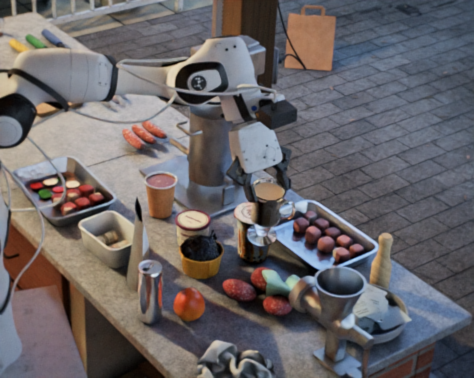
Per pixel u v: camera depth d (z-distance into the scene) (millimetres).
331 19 5776
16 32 3935
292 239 2854
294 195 3048
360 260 2744
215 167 2918
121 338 2948
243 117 2198
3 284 2360
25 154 3178
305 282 2420
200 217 2789
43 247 2774
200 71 2157
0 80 2150
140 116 3419
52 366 2462
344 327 2335
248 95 2188
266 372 2362
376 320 2471
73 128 3329
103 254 2699
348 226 2845
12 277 3123
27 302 2661
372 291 2588
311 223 2899
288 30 5812
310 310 2400
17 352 2481
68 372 2447
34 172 3044
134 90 2253
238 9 3139
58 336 2554
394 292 2674
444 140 5250
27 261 2983
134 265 2593
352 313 2353
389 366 2561
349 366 2410
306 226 2869
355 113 5456
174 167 3134
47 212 2913
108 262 2696
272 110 2114
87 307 2809
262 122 2128
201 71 2157
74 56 2112
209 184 2947
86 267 2705
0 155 3166
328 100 5572
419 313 2605
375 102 5574
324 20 5774
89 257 2743
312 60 5864
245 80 2196
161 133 3254
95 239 2690
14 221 2884
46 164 3061
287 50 5852
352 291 2369
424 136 5276
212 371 2364
